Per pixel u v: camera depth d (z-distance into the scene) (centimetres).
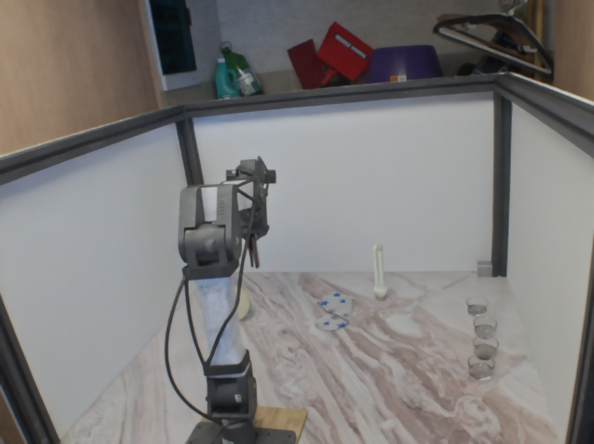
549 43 157.6
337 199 139.5
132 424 92.9
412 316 119.1
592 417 52.7
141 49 165.5
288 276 149.4
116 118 144.5
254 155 140.6
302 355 109.2
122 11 149.5
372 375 99.4
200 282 75.7
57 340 91.0
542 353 89.1
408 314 120.2
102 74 137.7
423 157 129.1
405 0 205.9
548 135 81.4
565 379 73.1
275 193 143.4
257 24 224.6
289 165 139.2
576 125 56.1
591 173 60.0
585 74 103.7
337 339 113.6
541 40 153.5
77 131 125.4
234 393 78.7
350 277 143.7
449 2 202.0
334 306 126.8
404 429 83.8
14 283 81.5
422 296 127.8
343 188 137.8
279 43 225.5
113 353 107.9
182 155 141.7
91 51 132.5
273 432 84.4
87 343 99.5
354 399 93.1
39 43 111.3
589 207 61.3
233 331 77.8
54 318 90.6
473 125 123.0
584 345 52.4
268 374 103.9
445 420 84.5
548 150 81.9
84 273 99.6
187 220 75.4
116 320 109.6
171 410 95.9
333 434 84.9
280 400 95.4
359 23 214.0
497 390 89.9
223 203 75.3
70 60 123.1
